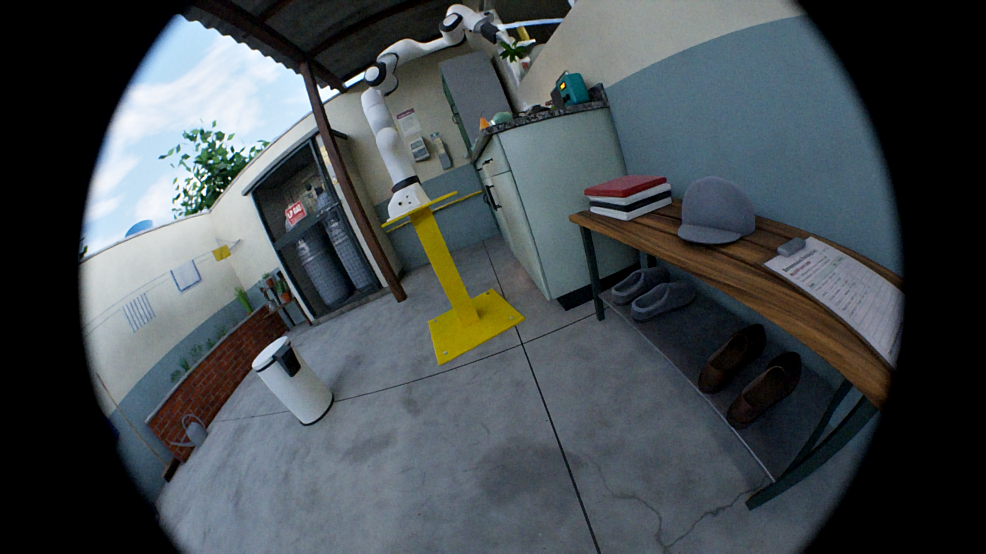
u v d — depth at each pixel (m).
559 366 0.819
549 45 0.832
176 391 0.802
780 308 0.161
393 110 2.114
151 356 0.705
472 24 0.634
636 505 0.326
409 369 1.110
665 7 0.247
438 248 1.093
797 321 0.131
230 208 2.073
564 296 1.059
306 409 0.877
